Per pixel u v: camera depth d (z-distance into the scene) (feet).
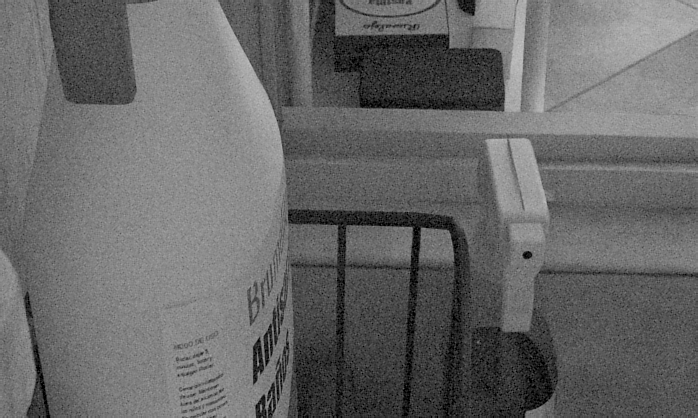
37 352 1.431
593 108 4.681
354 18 3.805
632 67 4.852
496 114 3.289
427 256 3.047
